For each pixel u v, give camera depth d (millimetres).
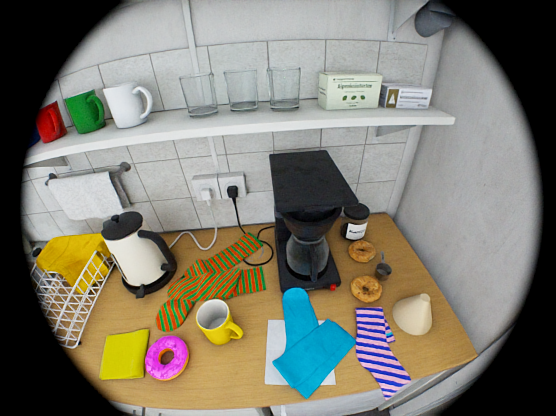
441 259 693
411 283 663
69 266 640
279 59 571
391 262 731
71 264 652
